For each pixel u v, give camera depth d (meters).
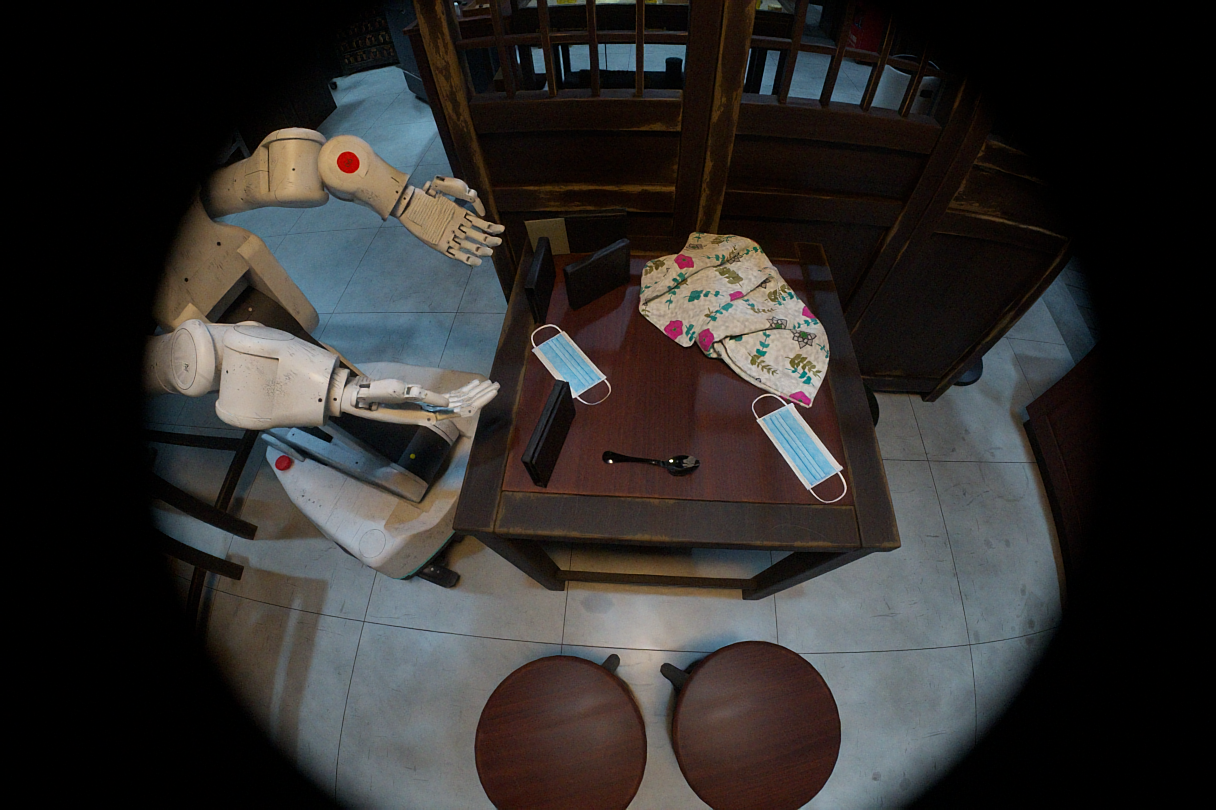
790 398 0.655
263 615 1.151
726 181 0.833
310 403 0.407
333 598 1.186
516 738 0.661
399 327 1.714
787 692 0.689
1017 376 1.548
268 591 1.188
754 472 0.600
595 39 0.633
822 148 0.771
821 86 2.885
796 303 0.747
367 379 0.469
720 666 0.715
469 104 0.720
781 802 0.602
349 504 0.945
